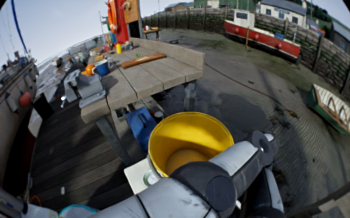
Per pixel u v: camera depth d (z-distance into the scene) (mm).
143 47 1101
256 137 64
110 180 988
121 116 1199
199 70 596
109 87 519
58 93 2482
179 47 649
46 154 1111
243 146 59
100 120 464
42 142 1260
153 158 350
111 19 1537
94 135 1397
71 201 752
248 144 60
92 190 888
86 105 418
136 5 800
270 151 62
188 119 492
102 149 1246
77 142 1306
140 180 519
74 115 1720
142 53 925
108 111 439
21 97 1116
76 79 361
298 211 277
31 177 780
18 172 879
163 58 767
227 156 52
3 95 576
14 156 798
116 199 857
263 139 66
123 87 505
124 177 1021
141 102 1398
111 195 879
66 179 918
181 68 620
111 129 522
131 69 657
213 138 483
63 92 2487
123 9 1049
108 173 1040
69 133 1420
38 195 648
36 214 165
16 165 836
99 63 629
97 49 3212
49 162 1029
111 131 528
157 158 429
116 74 627
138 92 472
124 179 1006
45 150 1158
